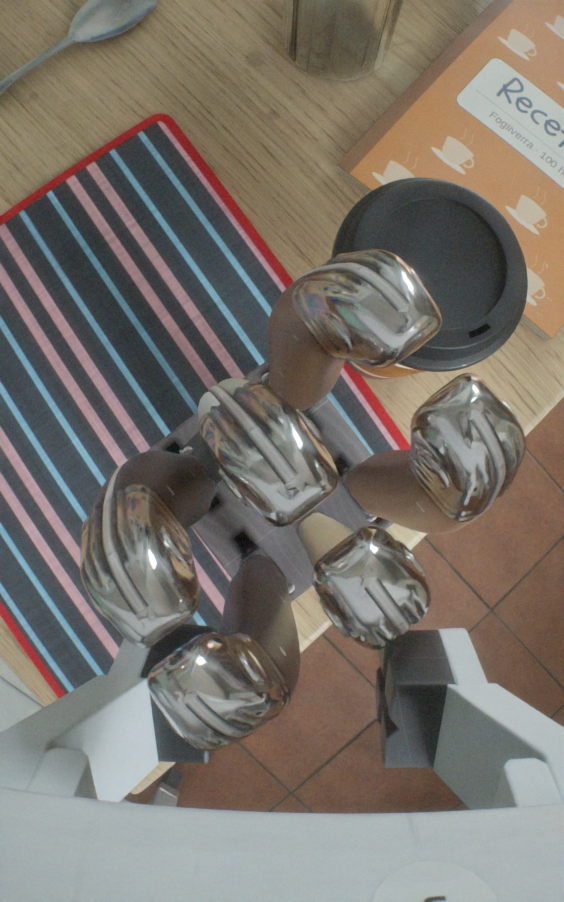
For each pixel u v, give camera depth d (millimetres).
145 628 63
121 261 350
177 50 362
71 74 358
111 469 343
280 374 140
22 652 338
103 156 353
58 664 336
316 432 70
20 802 55
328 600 67
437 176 354
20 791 57
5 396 343
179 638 98
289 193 359
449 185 242
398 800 1065
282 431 66
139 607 63
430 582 1090
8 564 338
